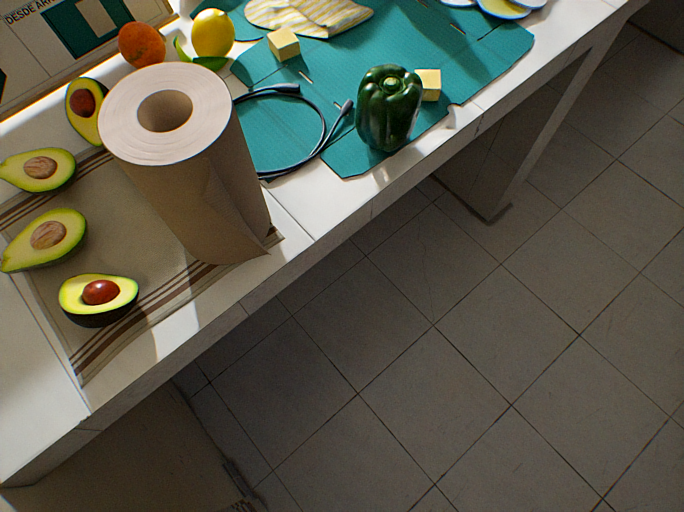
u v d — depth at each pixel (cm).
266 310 146.7
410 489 124.7
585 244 153.6
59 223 51.6
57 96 64.8
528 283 148.4
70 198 57.6
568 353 138.8
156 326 50.5
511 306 145.3
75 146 61.0
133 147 35.7
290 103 62.8
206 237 46.5
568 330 141.7
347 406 134.0
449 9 69.8
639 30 194.0
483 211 155.9
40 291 52.5
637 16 192.7
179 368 53.9
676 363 136.8
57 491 52.5
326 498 124.3
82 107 57.7
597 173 165.1
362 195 56.9
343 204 56.4
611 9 69.4
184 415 123.7
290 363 139.5
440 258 152.7
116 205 57.0
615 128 173.1
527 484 124.5
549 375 136.3
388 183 57.5
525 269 150.4
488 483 124.9
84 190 58.1
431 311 145.3
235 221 40.9
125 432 81.1
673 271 148.9
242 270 53.1
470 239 155.4
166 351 49.3
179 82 38.4
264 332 143.7
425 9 69.9
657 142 170.0
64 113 63.5
